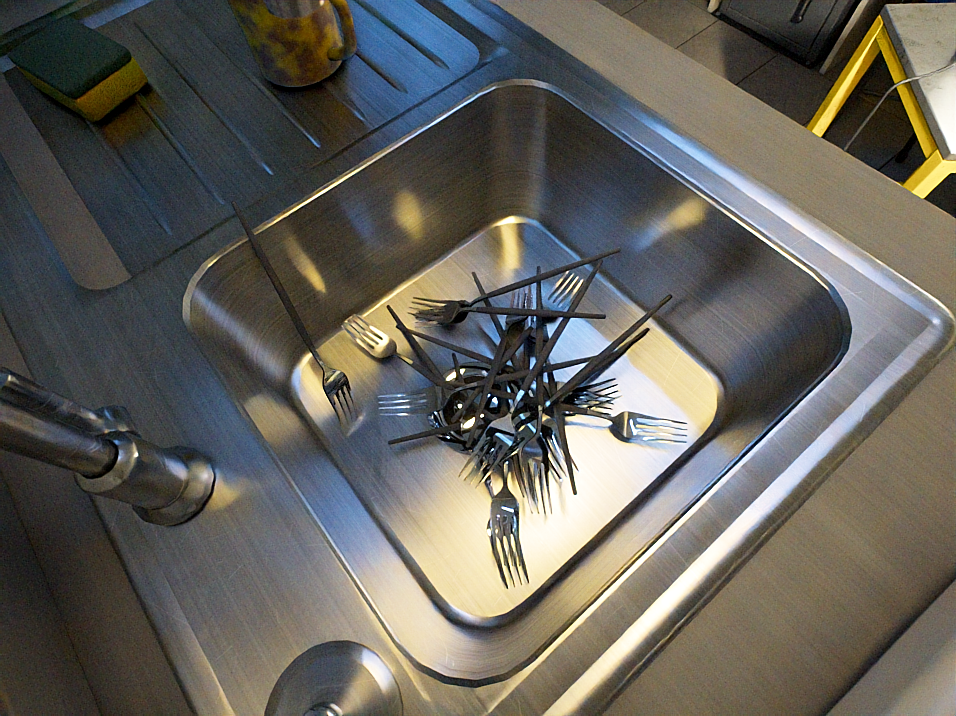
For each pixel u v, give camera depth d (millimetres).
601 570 316
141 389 339
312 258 443
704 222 395
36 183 427
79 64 442
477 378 493
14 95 476
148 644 277
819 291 351
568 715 250
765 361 416
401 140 423
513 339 509
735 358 450
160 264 381
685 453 452
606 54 454
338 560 287
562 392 429
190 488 296
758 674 256
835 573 273
